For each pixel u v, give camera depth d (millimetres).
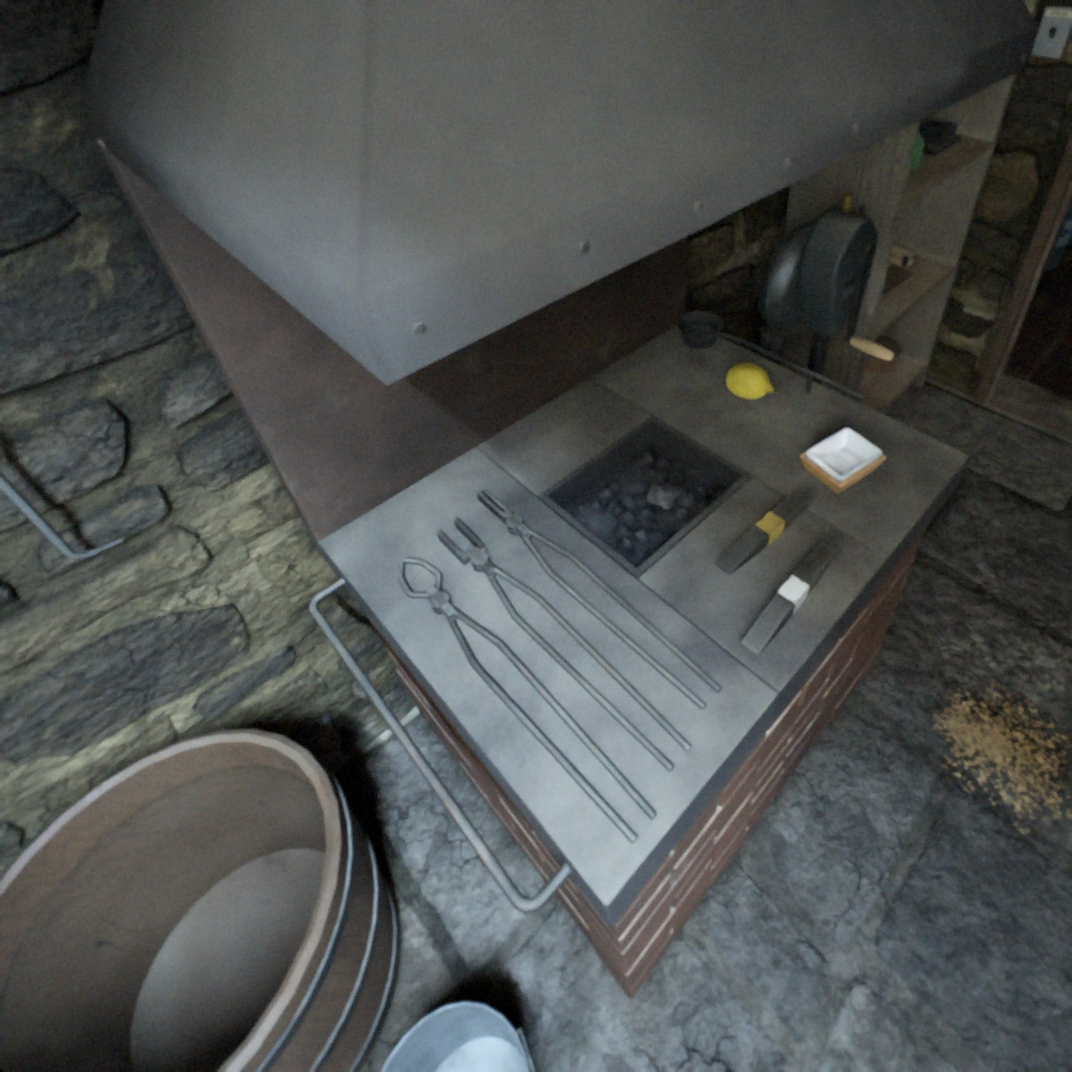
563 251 399
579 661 914
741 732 830
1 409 788
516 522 1091
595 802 765
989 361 2362
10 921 914
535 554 1050
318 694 1335
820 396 1366
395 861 1355
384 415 1082
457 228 350
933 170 1768
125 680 1020
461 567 1046
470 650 921
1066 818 1380
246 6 432
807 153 556
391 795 1451
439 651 931
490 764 830
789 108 524
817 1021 1149
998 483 2146
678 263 1496
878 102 610
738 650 920
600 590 1005
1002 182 2058
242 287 838
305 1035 869
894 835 1364
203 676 1115
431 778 836
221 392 939
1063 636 1710
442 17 361
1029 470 2184
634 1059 1118
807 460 1167
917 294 2068
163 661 1054
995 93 1889
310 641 1281
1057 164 1949
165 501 953
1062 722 1535
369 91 332
